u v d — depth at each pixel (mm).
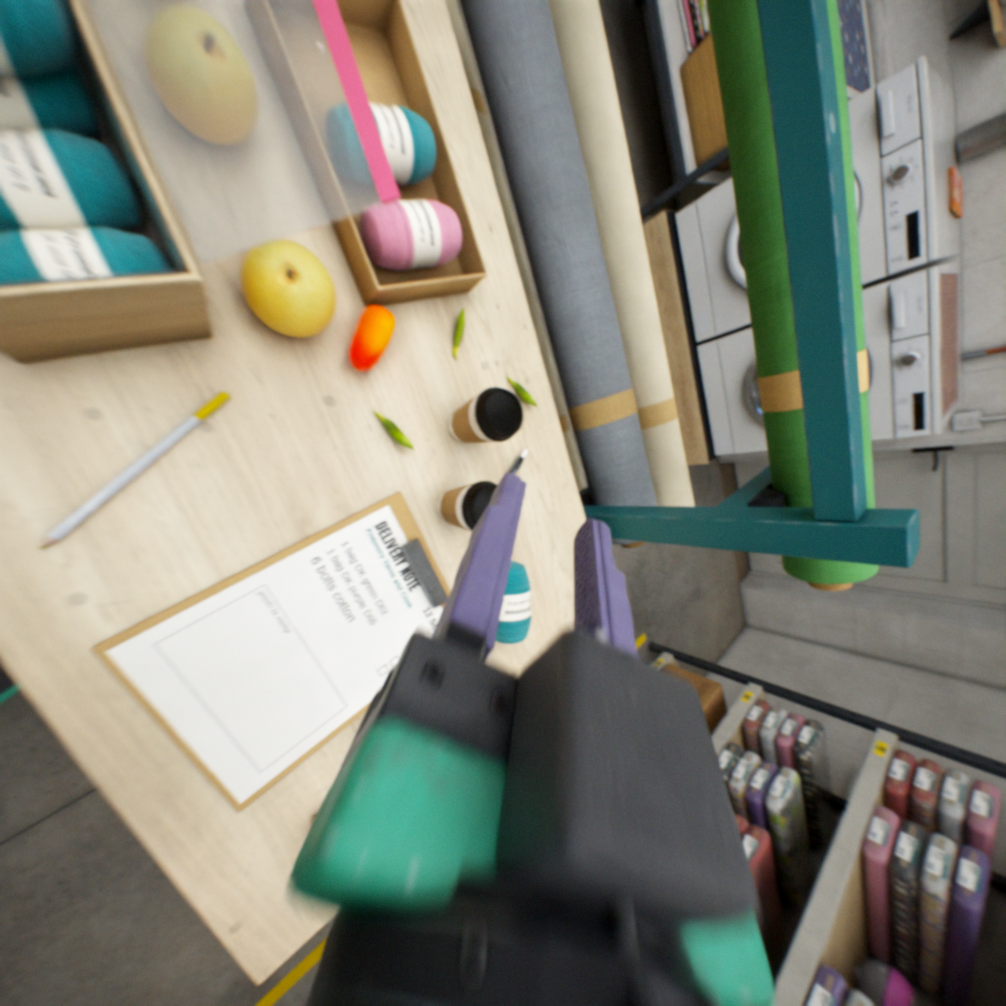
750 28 403
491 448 568
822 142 330
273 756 418
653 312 830
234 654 394
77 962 967
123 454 343
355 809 54
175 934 1086
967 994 1108
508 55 610
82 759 336
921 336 1381
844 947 1169
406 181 445
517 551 605
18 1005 901
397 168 423
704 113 1679
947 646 2171
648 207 1921
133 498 348
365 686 472
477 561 121
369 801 55
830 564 558
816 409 410
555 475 645
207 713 383
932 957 1153
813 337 388
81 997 972
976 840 1175
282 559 415
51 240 268
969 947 1052
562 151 643
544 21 604
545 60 611
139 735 358
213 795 392
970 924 1027
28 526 312
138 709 356
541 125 631
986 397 1705
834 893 1118
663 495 937
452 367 526
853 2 1413
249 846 413
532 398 586
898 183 1278
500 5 591
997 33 1213
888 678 2322
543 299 744
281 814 429
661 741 62
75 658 331
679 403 2122
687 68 1656
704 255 1799
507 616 526
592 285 699
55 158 264
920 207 1264
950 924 1079
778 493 572
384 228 404
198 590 378
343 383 446
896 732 1467
